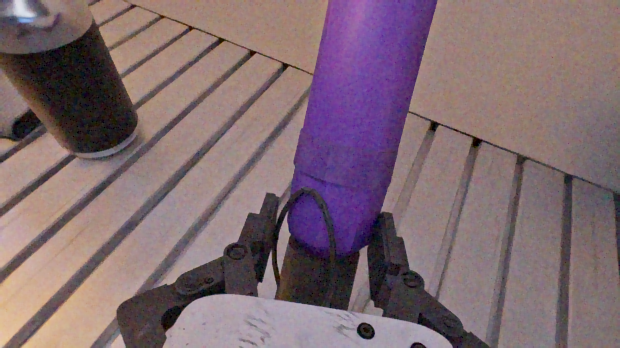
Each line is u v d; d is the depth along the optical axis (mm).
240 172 322
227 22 417
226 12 407
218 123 352
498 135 358
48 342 223
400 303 139
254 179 314
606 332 259
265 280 260
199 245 272
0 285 241
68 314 234
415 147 356
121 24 440
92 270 264
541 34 276
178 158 321
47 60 228
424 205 313
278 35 396
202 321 112
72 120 268
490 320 268
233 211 292
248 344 106
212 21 427
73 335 227
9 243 259
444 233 298
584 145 324
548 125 326
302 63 409
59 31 222
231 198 300
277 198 183
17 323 228
